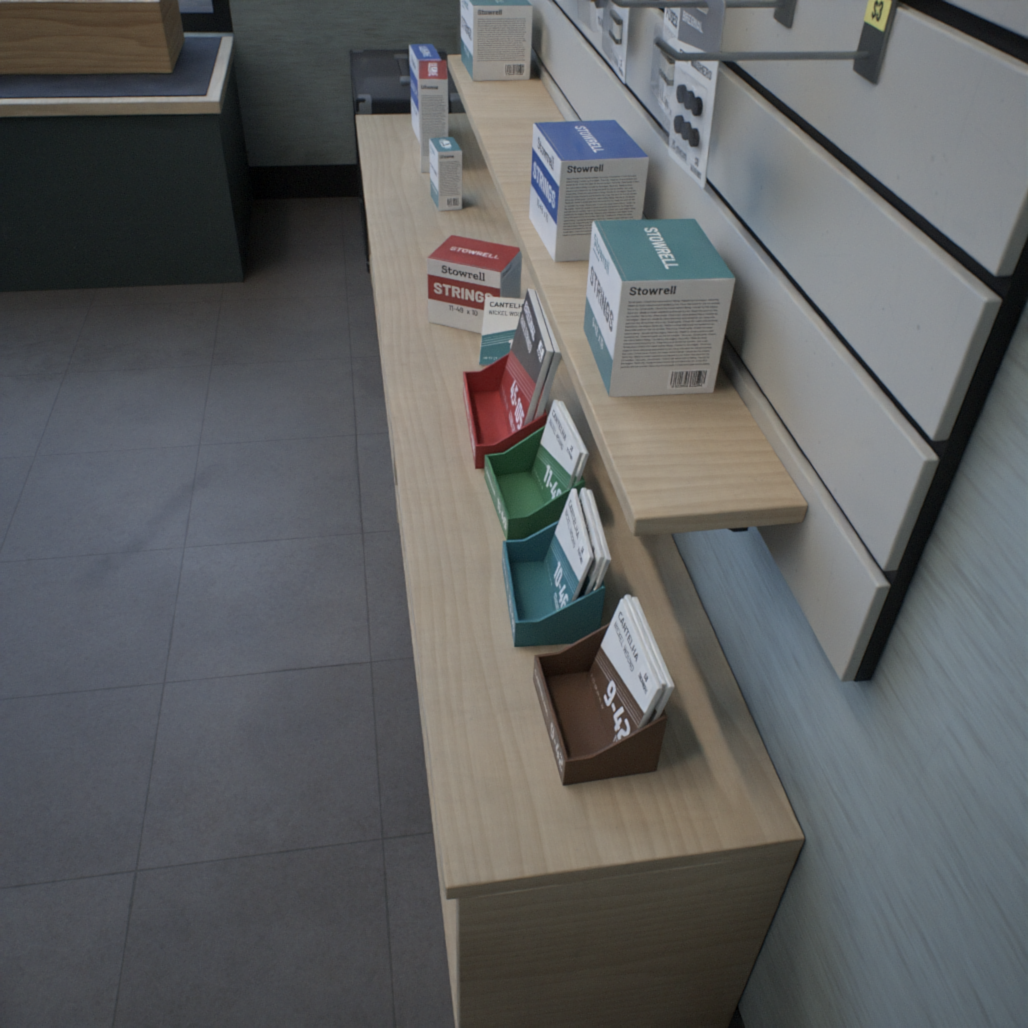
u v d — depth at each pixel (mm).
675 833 795
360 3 2573
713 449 741
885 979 686
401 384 1315
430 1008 1081
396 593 1592
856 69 579
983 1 466
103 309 2302
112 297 2350
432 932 1149
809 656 767
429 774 1219
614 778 835
